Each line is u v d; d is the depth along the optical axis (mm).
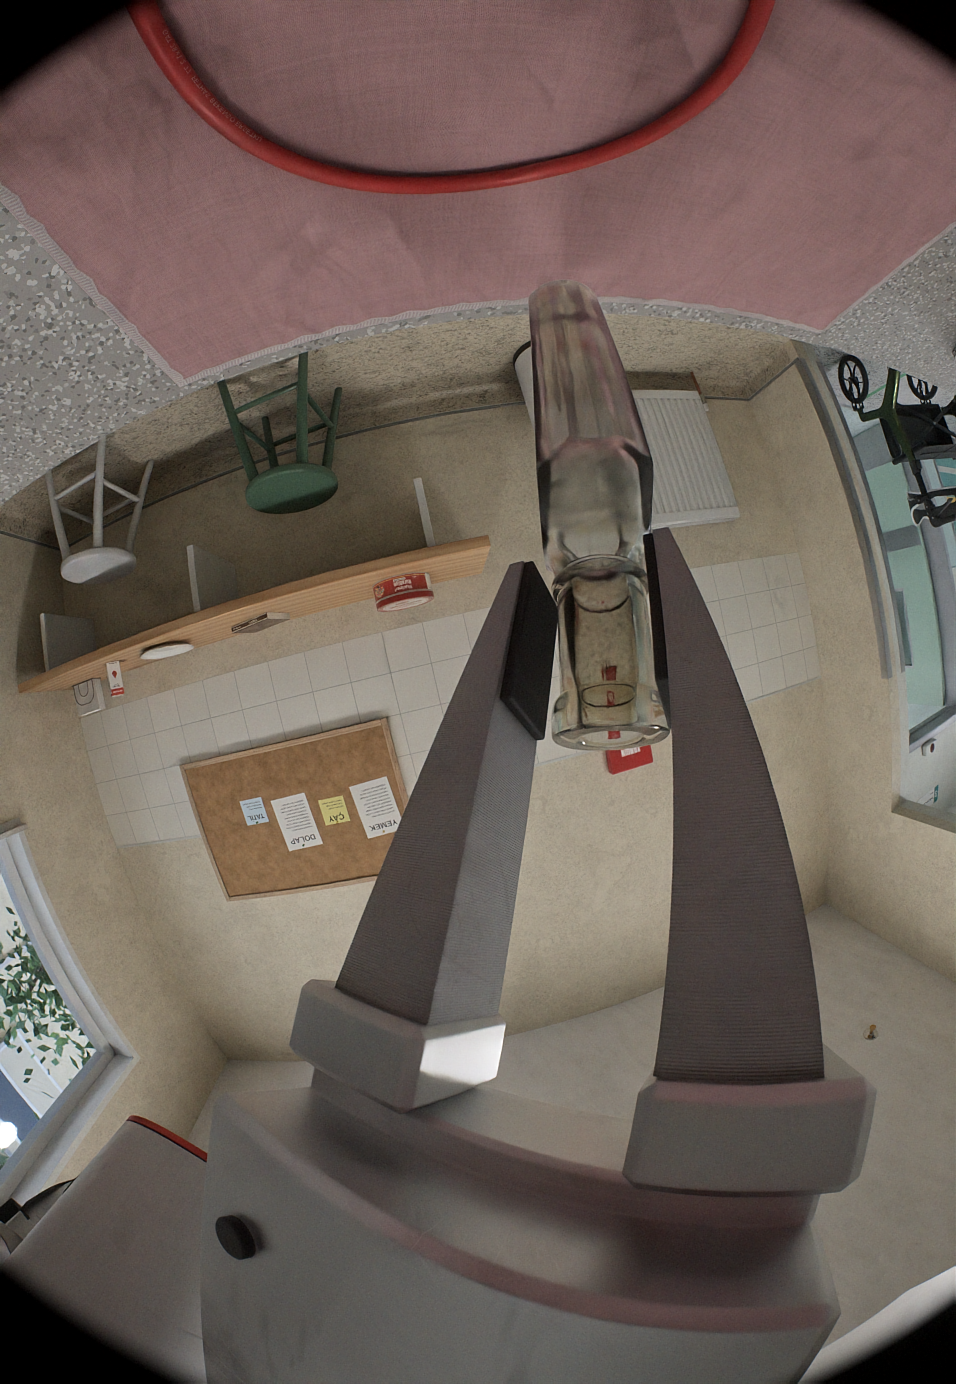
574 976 1611
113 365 109
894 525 2152
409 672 1496
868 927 1428
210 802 1413
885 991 1048
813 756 1703
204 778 1408
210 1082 1238
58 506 930
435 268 128
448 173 81
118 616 1353
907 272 98
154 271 78
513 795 67
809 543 1571
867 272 110
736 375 1535
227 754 1413
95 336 89
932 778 1852
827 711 1684
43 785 1052
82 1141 447
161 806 1400
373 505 1459
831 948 1446
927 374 195
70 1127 464
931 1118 428
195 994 1427
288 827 1450
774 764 1676
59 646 1118
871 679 1385
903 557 2153
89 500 1218
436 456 1476
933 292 103
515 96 51
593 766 1579
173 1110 929
